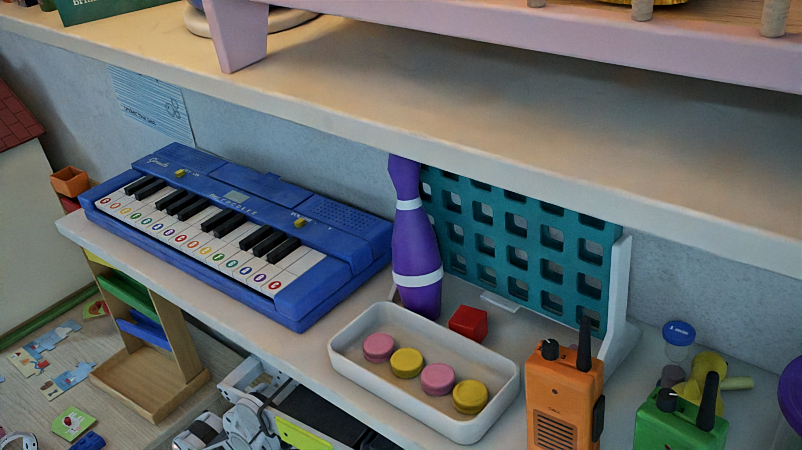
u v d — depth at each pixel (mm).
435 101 440
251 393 930
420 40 531
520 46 345
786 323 589
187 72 541
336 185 919
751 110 383
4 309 1483
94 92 1272
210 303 787
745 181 329
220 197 884
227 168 945
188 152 997
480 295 694
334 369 672
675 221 322
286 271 757
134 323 1402
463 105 430
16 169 1418
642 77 433
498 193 621
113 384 1352
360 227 793
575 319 635
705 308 634
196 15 601
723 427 454
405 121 422
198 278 819
